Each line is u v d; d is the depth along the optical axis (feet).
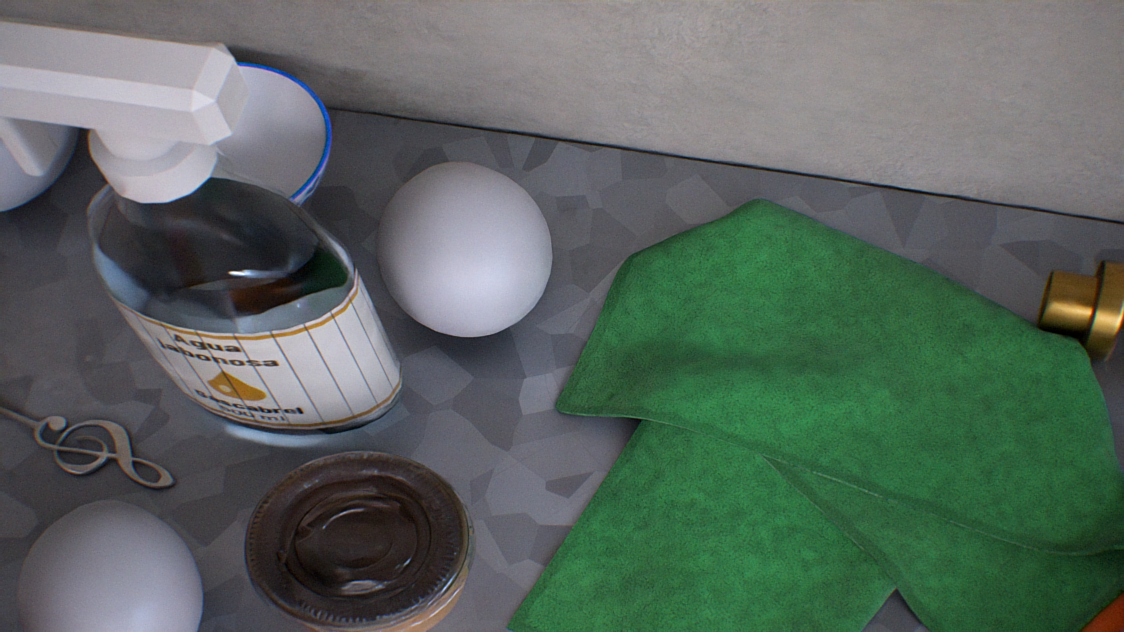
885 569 2.364
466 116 2.750
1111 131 2.412
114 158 1.955
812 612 2.364
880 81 2.427
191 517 2.510
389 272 2.491
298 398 2.396
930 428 2.454
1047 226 2.611
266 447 2.549
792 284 2.555
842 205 2.651
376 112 2.796
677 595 2.374
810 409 2.461
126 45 1.834
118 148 1.930
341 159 2.749
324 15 2.569
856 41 2.354
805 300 2.550
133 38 1.837
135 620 2.257
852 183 2.667
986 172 2.579
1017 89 2.372
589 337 2.587
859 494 2.423
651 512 2.444
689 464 2.453
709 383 2.469
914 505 2.408
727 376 2.475
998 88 2.380
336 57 2.670
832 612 2.355
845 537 2.403
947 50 2.327
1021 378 2.457
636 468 2.478
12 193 2.637
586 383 2.544
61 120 1.888
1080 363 2.427
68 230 2.731
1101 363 2.511
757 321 2.539
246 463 2.541
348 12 2.549
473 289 2.445
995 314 2.482
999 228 2.615
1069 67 2.300
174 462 2.549
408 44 2.595
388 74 2.684
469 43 2.559
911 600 2.363
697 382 2.471
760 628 2.367
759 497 2.434
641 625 2.369
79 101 1.840
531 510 2.479
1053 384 2.437
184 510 2.516
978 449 2.429
